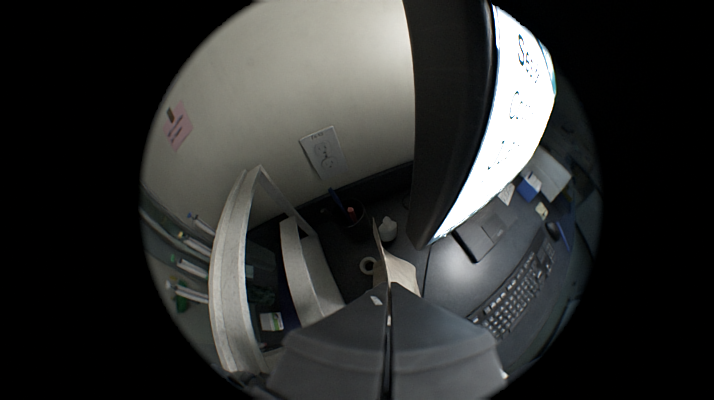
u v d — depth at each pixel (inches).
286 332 6.78
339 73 5.72
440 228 4.84
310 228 12.41
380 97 7.96
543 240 6.27
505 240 9.13
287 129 7.20
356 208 12.91
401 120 10.04
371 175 13.33
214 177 5.91
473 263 9.06
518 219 9.83
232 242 2.73
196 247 3.96
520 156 4.19
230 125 4.58
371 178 13.05
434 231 5.02
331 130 8.52
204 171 4.94
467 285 7.99
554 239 5.29
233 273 2.03
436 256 10.55
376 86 7.19
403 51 5.22
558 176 5.54
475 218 11.23
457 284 8.36
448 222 4.75
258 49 2.08
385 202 15.70
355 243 12.95
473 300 6.90
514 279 5.98
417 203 4.95
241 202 4.06
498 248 8.96
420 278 9.62
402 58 5.70
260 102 4.88
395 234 11.89
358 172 12.70
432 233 5.18
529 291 4.17
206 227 5.81
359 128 9.42
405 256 11.23
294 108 6.38
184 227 4.90
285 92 5.29
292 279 6.52
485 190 4.29
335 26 2.84
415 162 3.86
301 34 2.61
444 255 10.41
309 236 13.53
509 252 8.17
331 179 12.05
